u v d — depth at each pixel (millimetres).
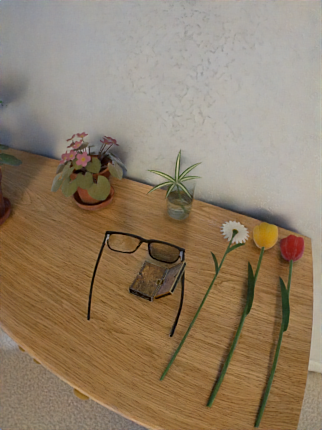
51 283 371
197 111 471
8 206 514
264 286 384
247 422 210
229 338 311
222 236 480
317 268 543
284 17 280
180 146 538
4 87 668
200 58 400
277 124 410
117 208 536
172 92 469
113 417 700
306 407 679
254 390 245
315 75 317
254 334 314
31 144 773
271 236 420
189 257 435
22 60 568
